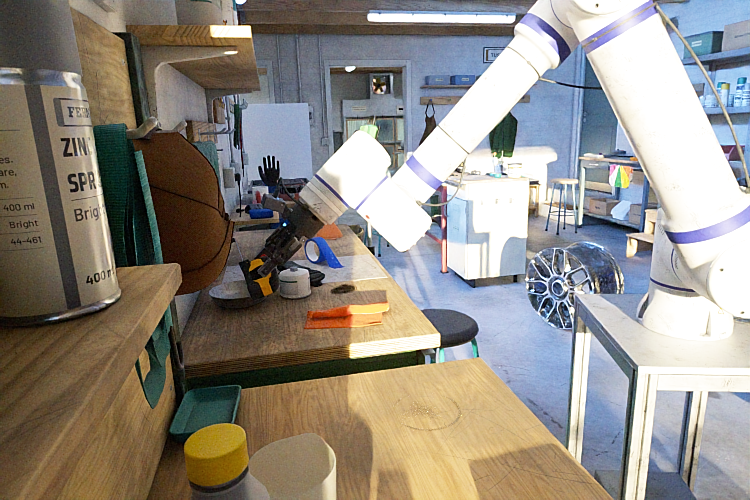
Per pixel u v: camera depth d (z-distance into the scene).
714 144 0.892
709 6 4.706
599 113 6.457
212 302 1.172
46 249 0.236
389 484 0.583
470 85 6.335
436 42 6.315
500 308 3.499
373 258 1.522
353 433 0.683
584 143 6.822
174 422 0.687
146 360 0.611
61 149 0.235
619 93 0.907
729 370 0.983
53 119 0.230
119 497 0.480
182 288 0.561
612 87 0.913
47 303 0.240
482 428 0.685
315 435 0.682
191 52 0.870
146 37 0.784
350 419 0.717
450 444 0.653
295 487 0.583
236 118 2.624
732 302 0.915
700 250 0.932
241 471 0.281
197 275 0.555
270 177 3.152
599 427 2.103
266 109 4.414
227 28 0.801
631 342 1.108
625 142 5.965
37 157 0.228
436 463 0.617
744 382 0.988
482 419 0.706
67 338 0.226
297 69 6.030
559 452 0.630
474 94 1.077
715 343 1.090
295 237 1.014
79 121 0.244
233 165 2.493
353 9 4.838
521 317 3.324
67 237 0.241
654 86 0.869
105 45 0.553
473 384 0.802
